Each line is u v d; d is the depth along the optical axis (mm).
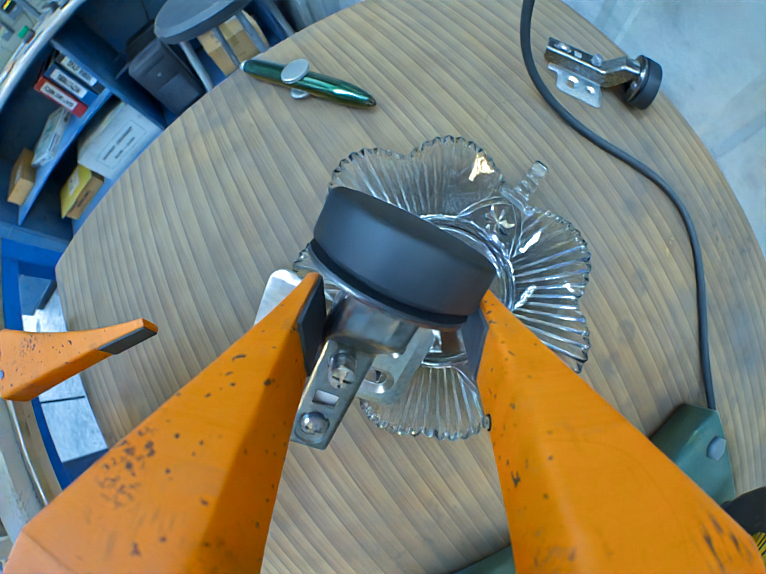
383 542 172
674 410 159
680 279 168
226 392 51
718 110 151
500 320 75
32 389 85
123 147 1086
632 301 172
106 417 203
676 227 172
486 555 164
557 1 201
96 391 207
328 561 173
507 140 191
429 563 167
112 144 1021
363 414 182
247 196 205
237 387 52
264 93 215
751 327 154
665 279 170
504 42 200
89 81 693
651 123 181
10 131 655
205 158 214
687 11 111
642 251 174
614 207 179
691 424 132
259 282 197
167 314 203
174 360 199
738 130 145
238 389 52
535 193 185
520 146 189
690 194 172
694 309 165
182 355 199
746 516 70
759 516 62
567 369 58
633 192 178
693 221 170
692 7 103
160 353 201
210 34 1003
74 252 226
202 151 215
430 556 167
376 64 207
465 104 196
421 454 177
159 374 200
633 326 170
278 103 212
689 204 172
